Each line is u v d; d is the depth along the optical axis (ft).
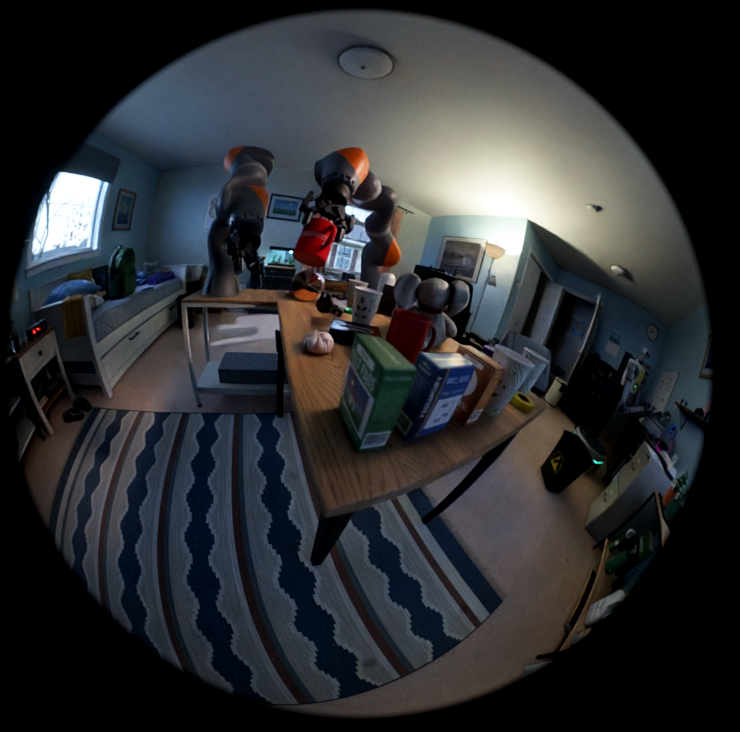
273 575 1.367
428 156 4.443
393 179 7.140
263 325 8.116
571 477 2.449
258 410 3.870
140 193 3.169
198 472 2.218
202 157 4.109
